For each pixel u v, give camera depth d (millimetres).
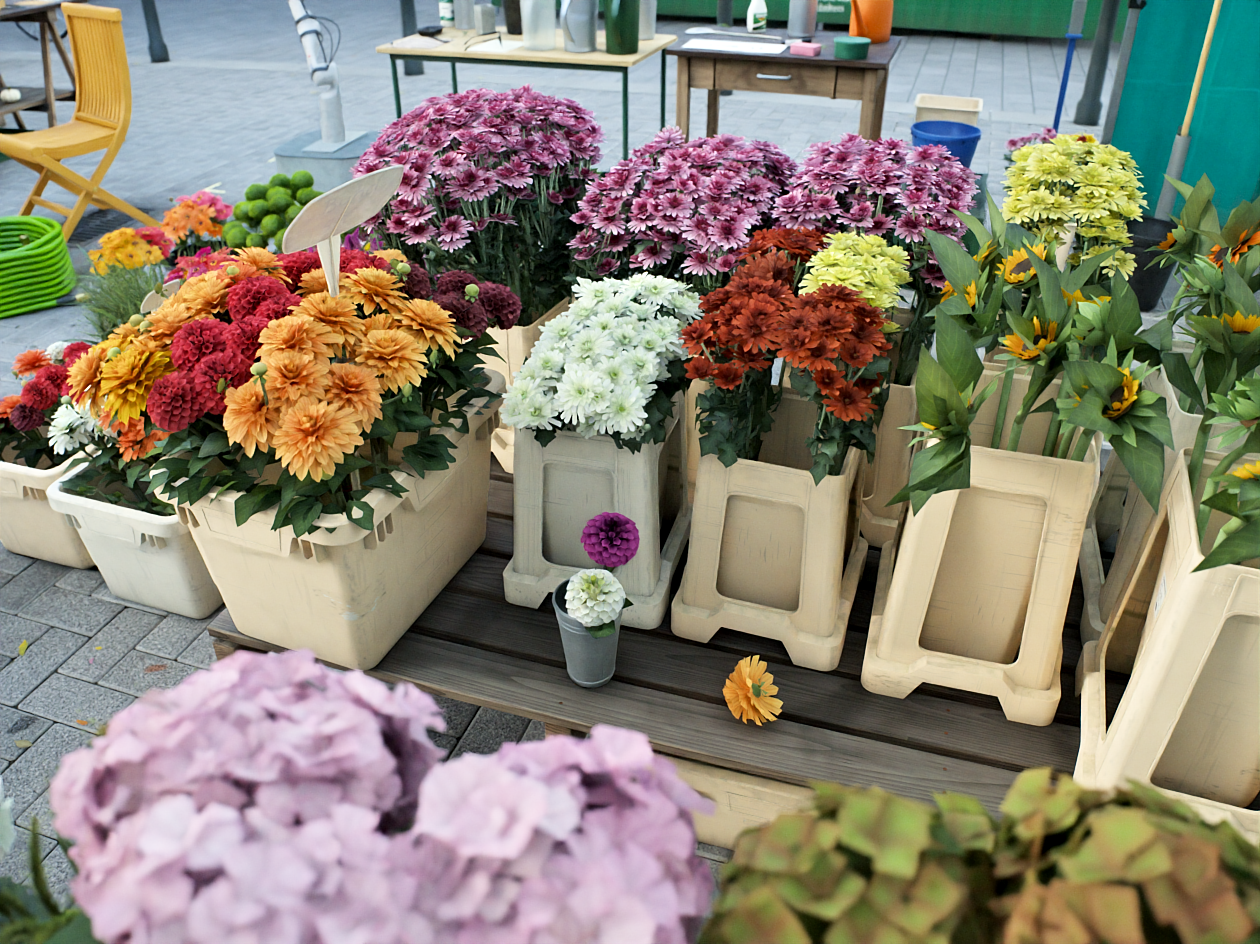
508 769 511
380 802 518
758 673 1449
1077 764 1333
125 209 4237
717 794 1543
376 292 1394
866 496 1804
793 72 3543
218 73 7372
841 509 1409
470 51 3896
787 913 440
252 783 489
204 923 392
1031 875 448
